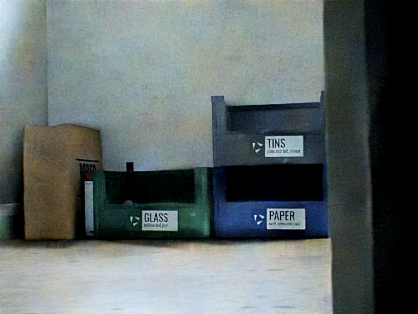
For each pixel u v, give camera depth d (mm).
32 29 2922
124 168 2972
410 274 702
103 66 3010
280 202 2381
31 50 2905
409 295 688
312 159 2368
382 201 558
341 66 525
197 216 2443
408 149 727
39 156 2599
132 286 1322
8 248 2239
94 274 1518
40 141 2621
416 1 861
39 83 2976
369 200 512
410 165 737
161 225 2468
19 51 2791
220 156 2433
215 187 2431
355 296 515
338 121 525
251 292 1215
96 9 3027
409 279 693
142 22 2981
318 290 1219
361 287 513
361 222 514
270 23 2866
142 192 2842
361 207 515
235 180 2764
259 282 1335
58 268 1648
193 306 1089
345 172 521
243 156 2416
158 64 2959
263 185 2740
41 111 2988
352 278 516
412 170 751
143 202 2628
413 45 853
